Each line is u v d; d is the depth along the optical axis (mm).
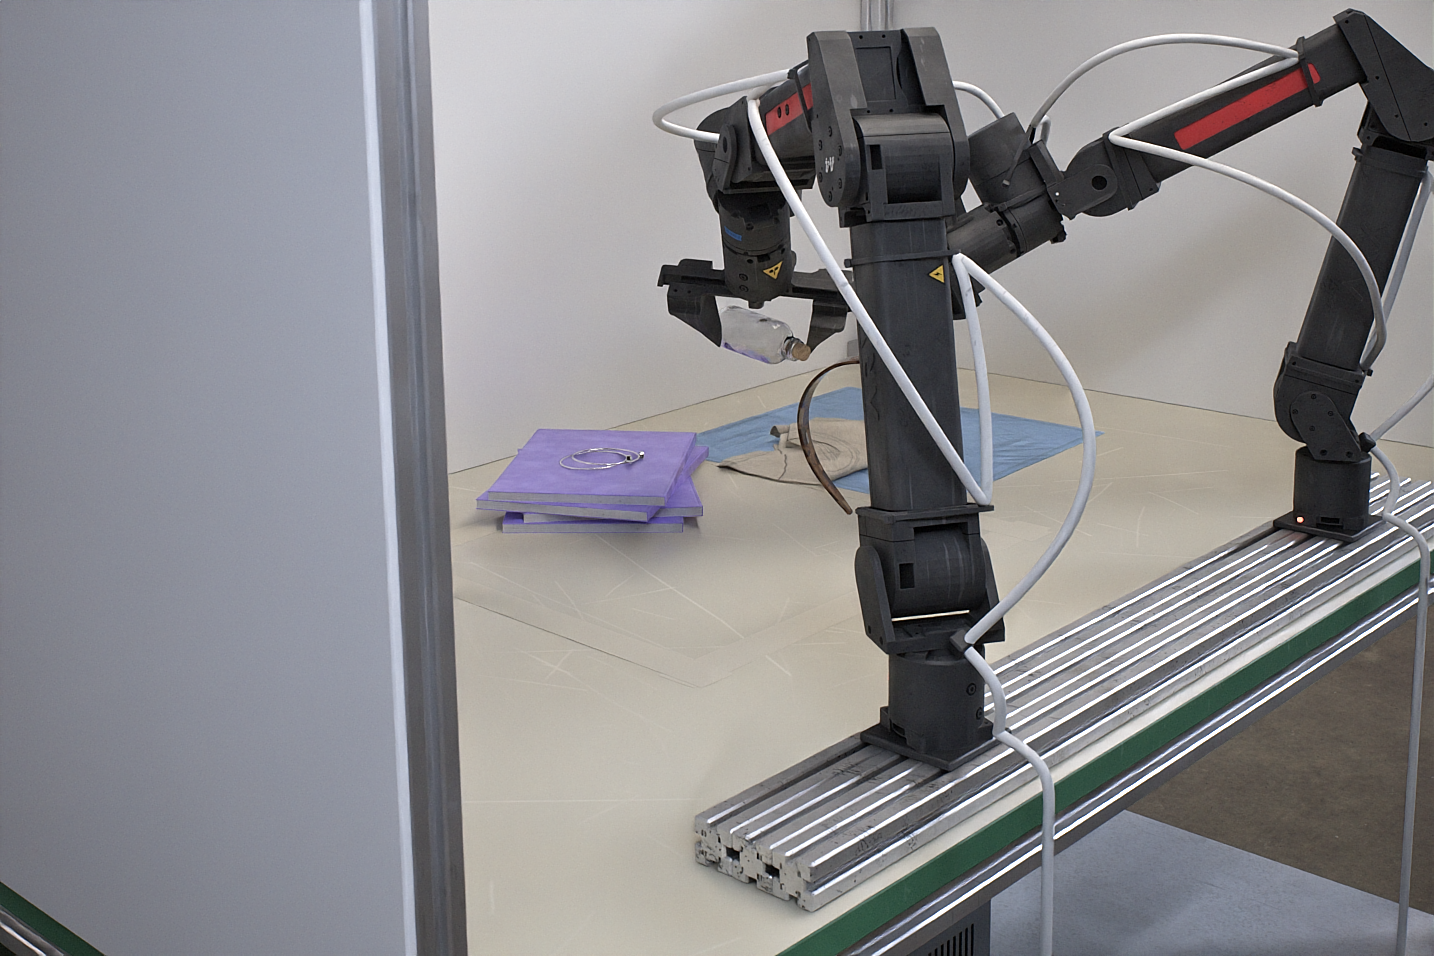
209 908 932
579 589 1582
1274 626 1440
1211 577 1482
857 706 1327
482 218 1927
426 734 814
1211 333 2095
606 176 2049
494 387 1968
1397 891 2503
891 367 1137
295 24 767
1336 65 1507
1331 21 1944
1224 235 2065
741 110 1415
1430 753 2914
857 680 1374
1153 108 2103
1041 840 1226
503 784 1219
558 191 2000
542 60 1961
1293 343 1603
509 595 1571
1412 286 1926
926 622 1201
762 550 1670
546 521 1739
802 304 2323
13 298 982
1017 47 2217
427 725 814
